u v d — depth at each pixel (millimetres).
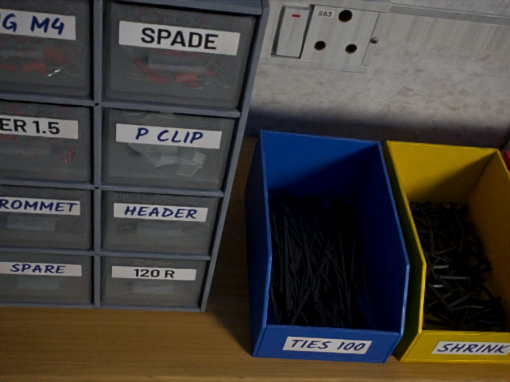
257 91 610
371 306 528
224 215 422
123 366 464
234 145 378
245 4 314
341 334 466
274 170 569
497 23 559
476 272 557
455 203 618
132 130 365
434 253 559
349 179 581
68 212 410
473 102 639
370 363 498
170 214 419
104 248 444
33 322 475
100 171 386
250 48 341
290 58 540
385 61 596
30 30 314
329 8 508
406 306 495
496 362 515
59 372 453
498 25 556
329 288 520
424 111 643
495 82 623
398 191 522
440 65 603
